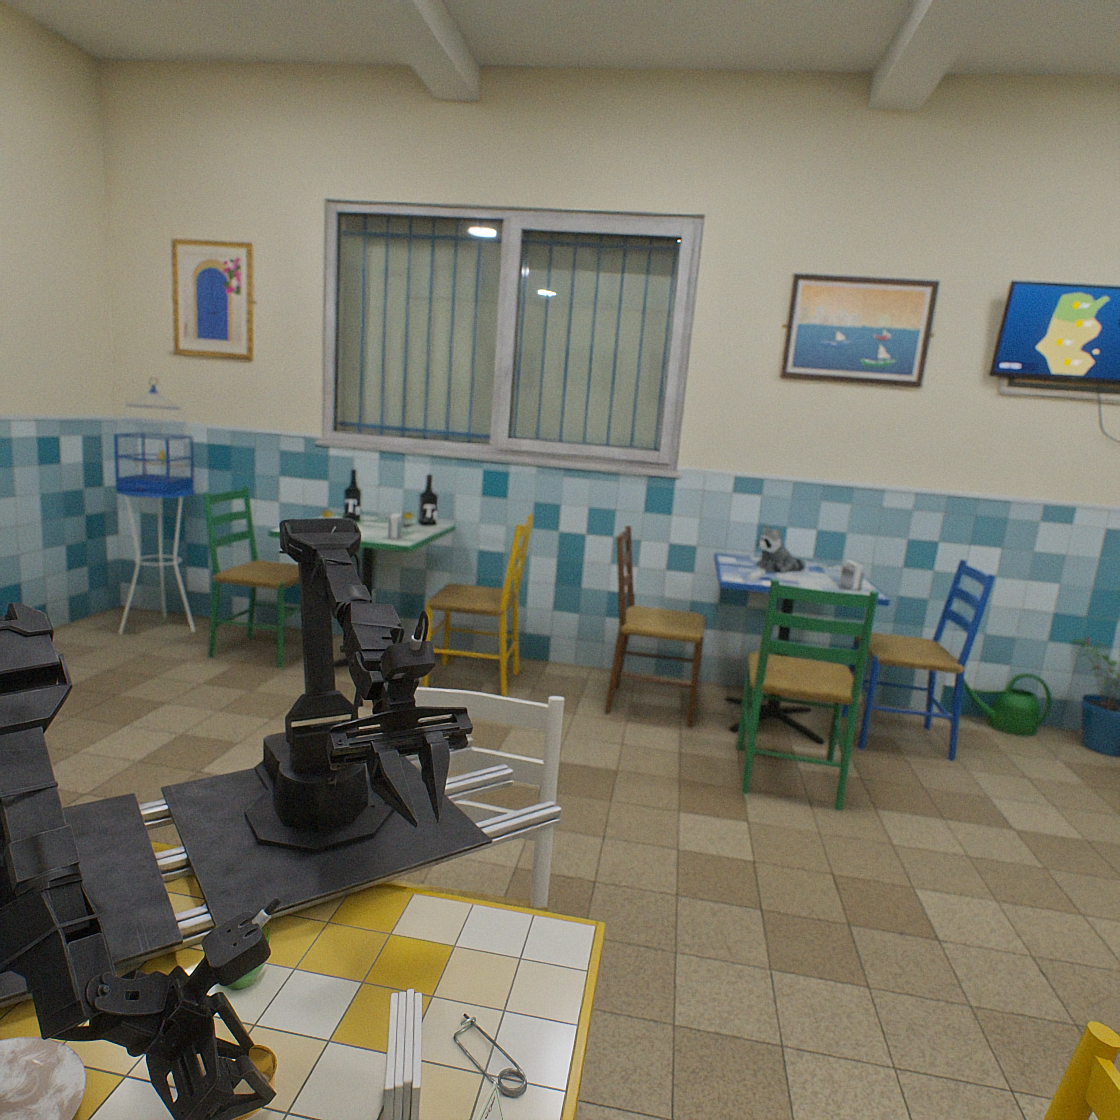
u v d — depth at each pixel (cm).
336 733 76.4
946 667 328.9
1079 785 323.2
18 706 67.7
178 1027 64.8
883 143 352.6
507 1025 82.7
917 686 396.0
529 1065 77.9
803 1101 160.7
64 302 398.8
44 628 72.8
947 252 356.6
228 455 435.0
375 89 384.8
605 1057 167.7
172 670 368.8
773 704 362.3
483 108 378.1
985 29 304.5
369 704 347.5
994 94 341.9
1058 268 350.4
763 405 382.6
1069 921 229.4
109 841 103.5
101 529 442.0
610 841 252.3
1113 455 361.0
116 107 408.1
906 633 391.9
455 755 143.6
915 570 385.4
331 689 112.6
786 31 318.5
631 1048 170.6
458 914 99.9
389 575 432.5
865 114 351.6
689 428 390.5
